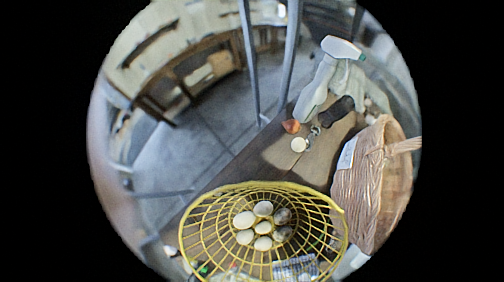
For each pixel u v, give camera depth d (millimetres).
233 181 274
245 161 294
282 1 185
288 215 181
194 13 548
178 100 1390
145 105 744
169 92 1254
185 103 1310
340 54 95
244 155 302
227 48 1463
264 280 97
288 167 273
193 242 182
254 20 1208
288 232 164
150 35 330
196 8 485
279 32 1847
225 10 765
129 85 559
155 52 620
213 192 113
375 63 449
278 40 1776
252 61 441
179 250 152
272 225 205
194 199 256
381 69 413
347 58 91
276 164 281
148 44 448
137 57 436
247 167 287
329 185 229
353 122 297
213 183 275
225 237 198
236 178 276
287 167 273
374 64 474
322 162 262
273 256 155
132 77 541
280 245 170
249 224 181
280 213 190
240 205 243
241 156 302
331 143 280
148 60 609
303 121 308
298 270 83
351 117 307
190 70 1293
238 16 978
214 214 234
